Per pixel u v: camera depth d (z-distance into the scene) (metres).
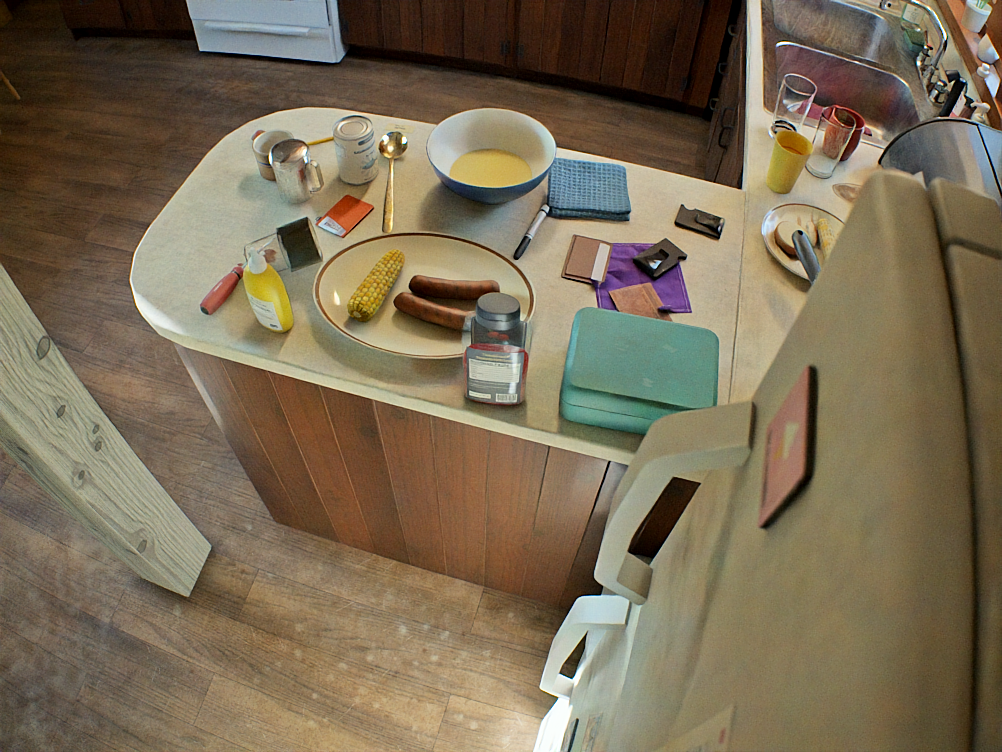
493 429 1.063
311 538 1.873
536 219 1.254
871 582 0.171
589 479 1.181
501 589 1.787
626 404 0.966
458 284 1.133
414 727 1.596
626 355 1.002
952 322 0.210
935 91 1.563
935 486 0.171
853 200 1.341
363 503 1.568
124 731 1.536
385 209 1.277
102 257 2.458
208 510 1.907
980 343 0.200
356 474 1.446
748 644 0.264
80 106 3.049
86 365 2.178
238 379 1.262
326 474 1.496
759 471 0.327
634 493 0.424
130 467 1.393
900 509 0.172
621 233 1.259
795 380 0.303
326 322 1.134
